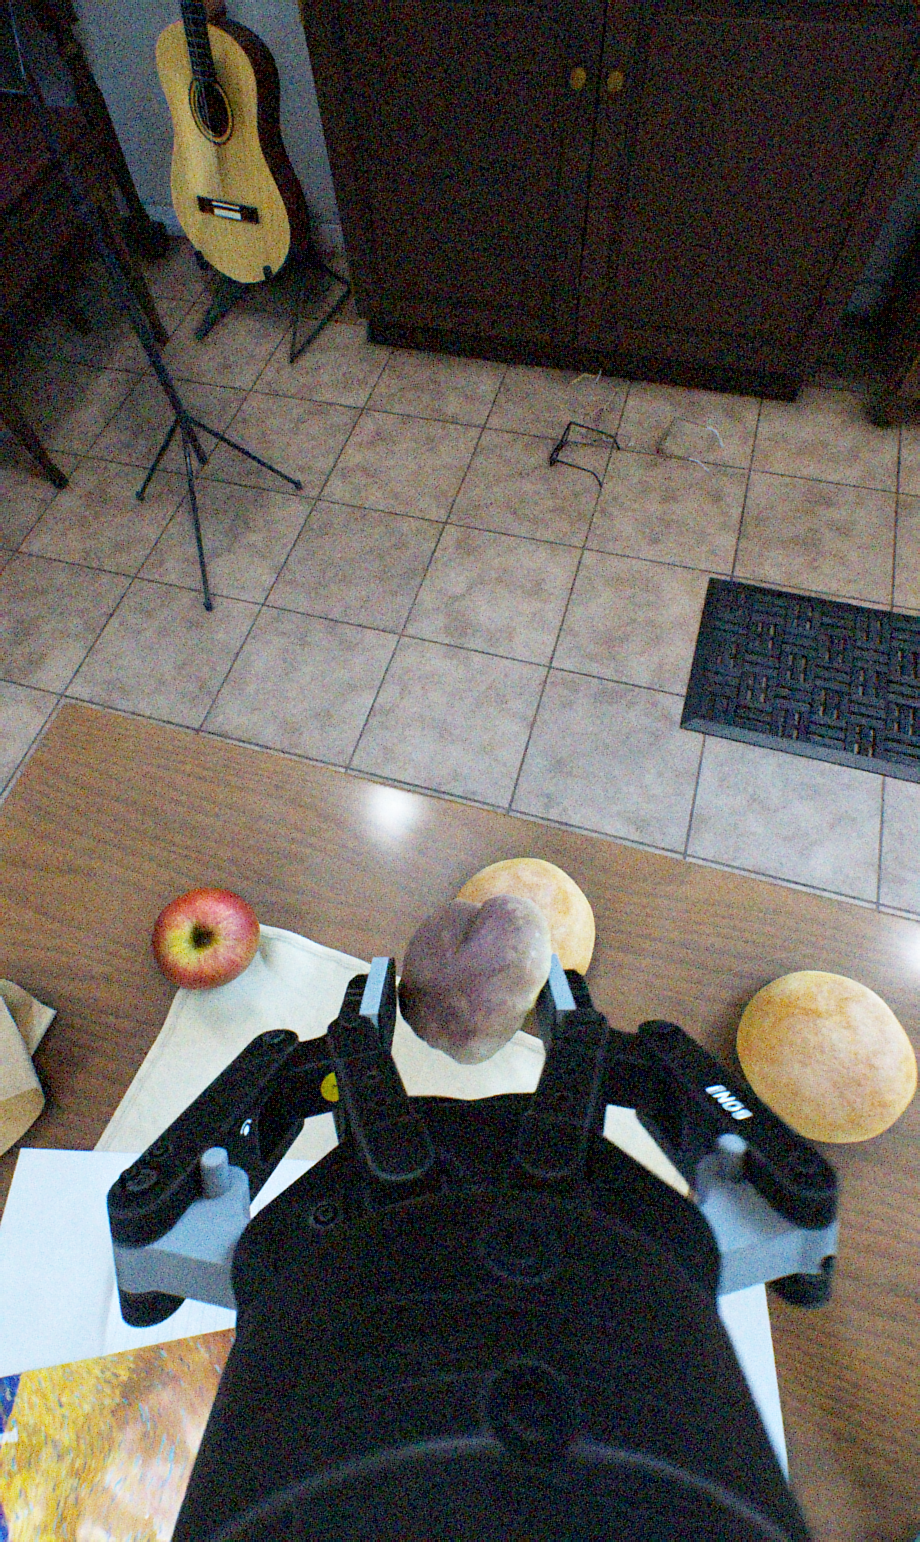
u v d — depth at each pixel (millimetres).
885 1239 359
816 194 1348
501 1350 70
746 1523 62
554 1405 65
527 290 1668
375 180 1552
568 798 1333
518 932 204
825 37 1162
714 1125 142
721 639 1463
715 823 1295
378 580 1592
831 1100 344
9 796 500
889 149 1260
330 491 1722
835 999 363
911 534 1560
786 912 433
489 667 1472
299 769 496
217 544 1668
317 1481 62
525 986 195
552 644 1488
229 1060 414
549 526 1632
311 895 456
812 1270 123
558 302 1670
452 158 1471
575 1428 64
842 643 1447
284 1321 83
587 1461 61
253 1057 164
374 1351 72
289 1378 74
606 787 1338
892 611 1474
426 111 1412
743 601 1508
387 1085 145
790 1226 123
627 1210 119
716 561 1559
